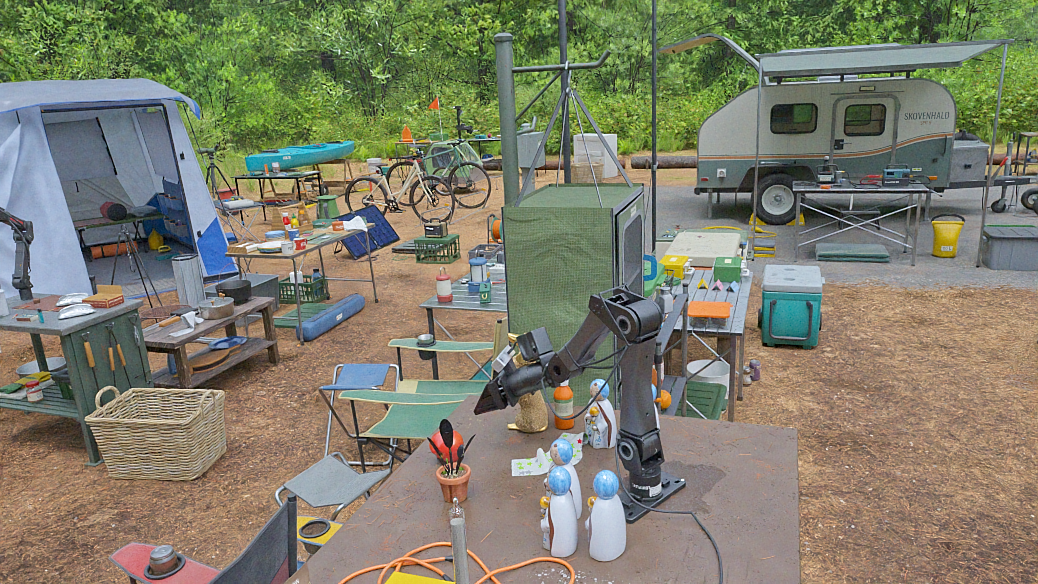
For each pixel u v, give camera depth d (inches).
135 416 152.92
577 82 690.16
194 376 176.74
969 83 534.04
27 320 146.67
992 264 250.95
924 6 608.03
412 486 62.29
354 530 56.53
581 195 83.89
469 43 691.65
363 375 147.63
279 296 257.48
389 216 419.86
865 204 378.19
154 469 142.14
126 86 286.85
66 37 605.79
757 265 273.40
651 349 55.38
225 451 152.33
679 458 64.41
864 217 346.91
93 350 148.27
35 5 597.34
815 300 184.99
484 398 66.03
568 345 59.95
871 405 157.39
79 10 622.98
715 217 366.21
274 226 228.54
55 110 259.89
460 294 156.45
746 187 350.27
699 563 50.56
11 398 159.20
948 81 524.22
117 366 153.87
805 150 334.53
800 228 331.13
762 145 340.14
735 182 348.88
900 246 289.56
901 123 318.47
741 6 794.97
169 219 348.59
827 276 254.35
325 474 109.77
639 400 56.01
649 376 56.40
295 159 470.41
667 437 68.23
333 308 230.79
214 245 293.45
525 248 77.15
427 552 53.38
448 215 382.82
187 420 137.50
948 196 387.37
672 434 68.74
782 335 190.55
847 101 323.06
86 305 150.96
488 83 756.94
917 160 320.40
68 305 156.71
